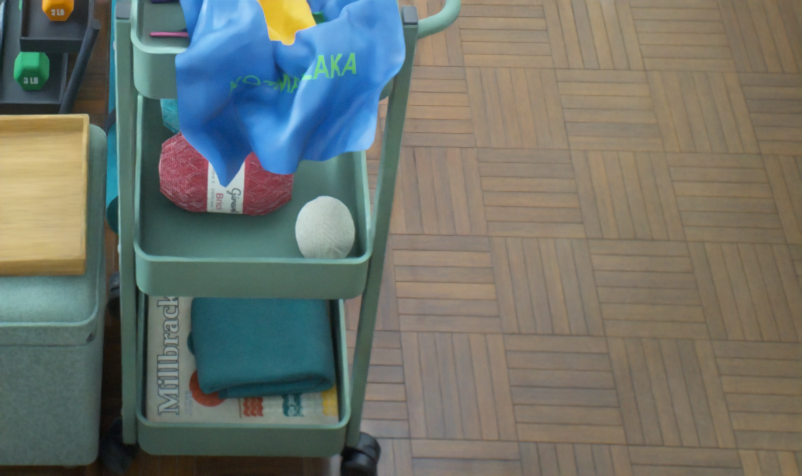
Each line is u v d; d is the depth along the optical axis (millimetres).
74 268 1906
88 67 2616
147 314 2228
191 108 1590
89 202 1994
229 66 1583
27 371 1978
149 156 2006
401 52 1600
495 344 2309
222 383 2119
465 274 2383
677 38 2694
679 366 2298
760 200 2487
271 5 1630
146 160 2001
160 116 2047
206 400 2136
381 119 2564
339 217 1871
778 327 2345
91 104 2567
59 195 1984
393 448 2201
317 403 2138
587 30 2699
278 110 1610
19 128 2037
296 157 1572
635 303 2362
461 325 2327
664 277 2392
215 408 2129
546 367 2289
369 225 1866
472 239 2423
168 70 1629
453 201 2466
